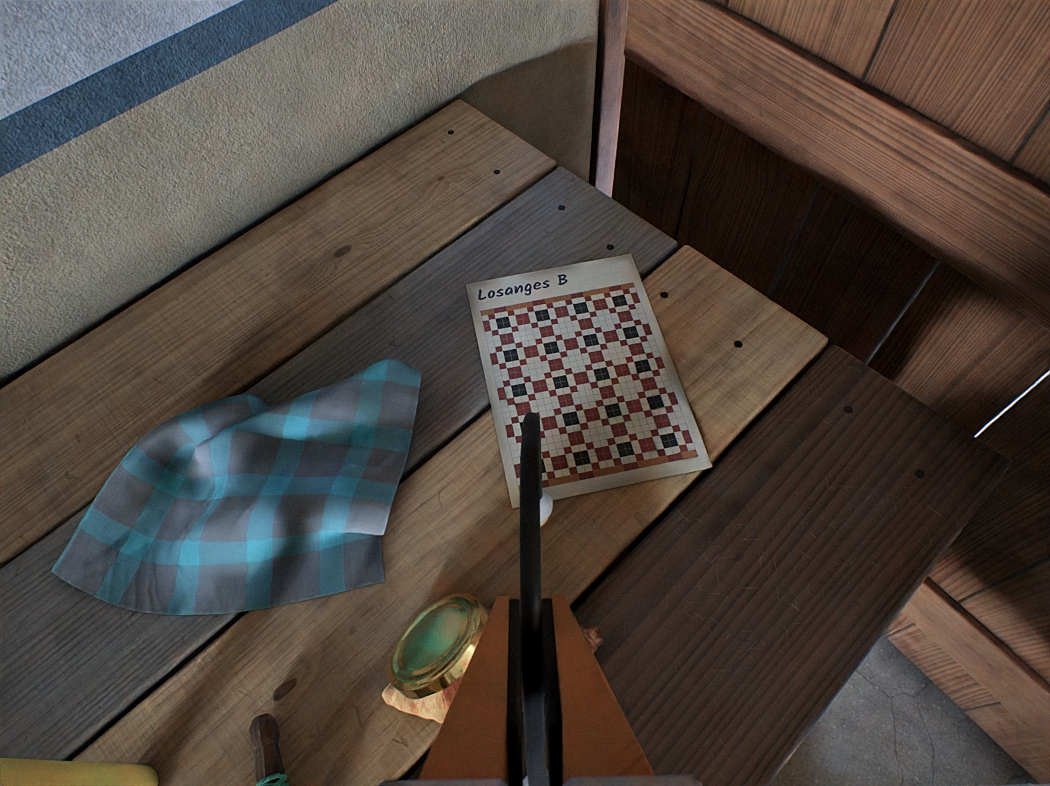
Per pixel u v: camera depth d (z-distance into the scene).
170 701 0.432
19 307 0.551
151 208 0.580
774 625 0.437
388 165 0.679
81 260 0.564
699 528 0.472
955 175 0.590
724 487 0.487
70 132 0.498
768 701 0.414
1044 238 0.560
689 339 0.553
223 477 0.491
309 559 0.474
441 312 0.581
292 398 0.544
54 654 0.450
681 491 0.490
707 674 0.424
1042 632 0.840
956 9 0.530
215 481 0.497
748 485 0.487
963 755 1.062
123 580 0.471
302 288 0.602
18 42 0.443
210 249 0.647
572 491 0.490
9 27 0.434
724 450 0.513
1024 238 0.573
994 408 0.711
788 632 0.434
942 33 0.548
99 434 0.536
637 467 0.497
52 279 0.557
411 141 0.696
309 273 0.611
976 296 0.655
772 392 0.525
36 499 0.510
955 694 1.072
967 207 0.598
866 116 0.626
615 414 0.520
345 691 0.430
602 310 0.571
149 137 0.542
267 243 0.633
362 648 0.443
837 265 0.774
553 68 0.833
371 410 0.510
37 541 0.499
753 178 0.802
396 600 0.457
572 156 0.981
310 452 0.503
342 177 0.673
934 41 0.556
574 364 0.545
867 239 0.721
